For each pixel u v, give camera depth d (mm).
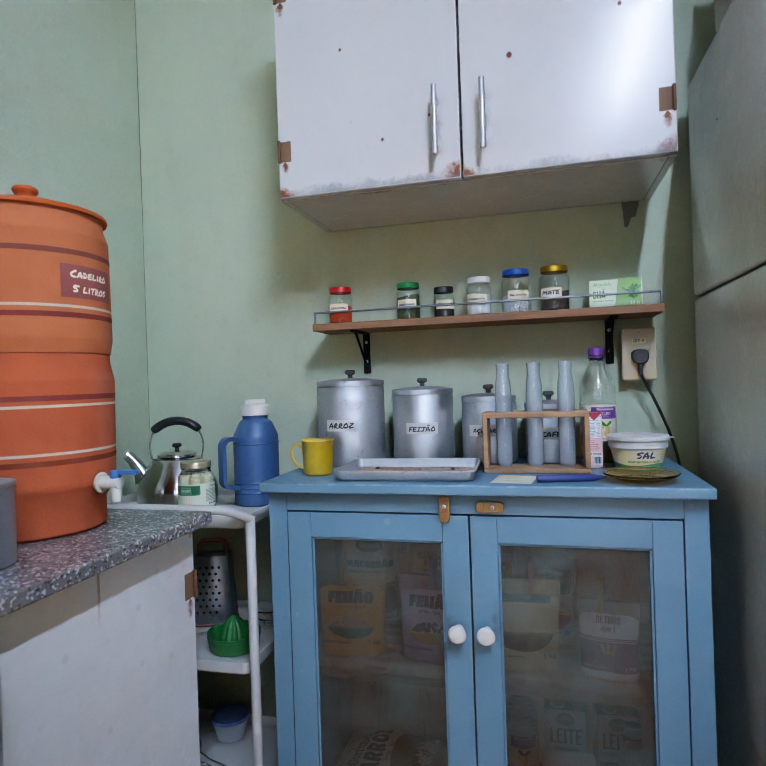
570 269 1454
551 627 1182
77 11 1531
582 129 1149
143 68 1750
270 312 1655
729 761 1167
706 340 1229
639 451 1167
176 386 1733
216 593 1523
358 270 1589
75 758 780
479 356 1511
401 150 1240
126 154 1698
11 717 690
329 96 1278
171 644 986
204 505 1231
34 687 722
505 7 1183
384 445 1443
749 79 939
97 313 943
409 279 1554
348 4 1266
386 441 1574
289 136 1303
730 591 1124
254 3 1657
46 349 873
